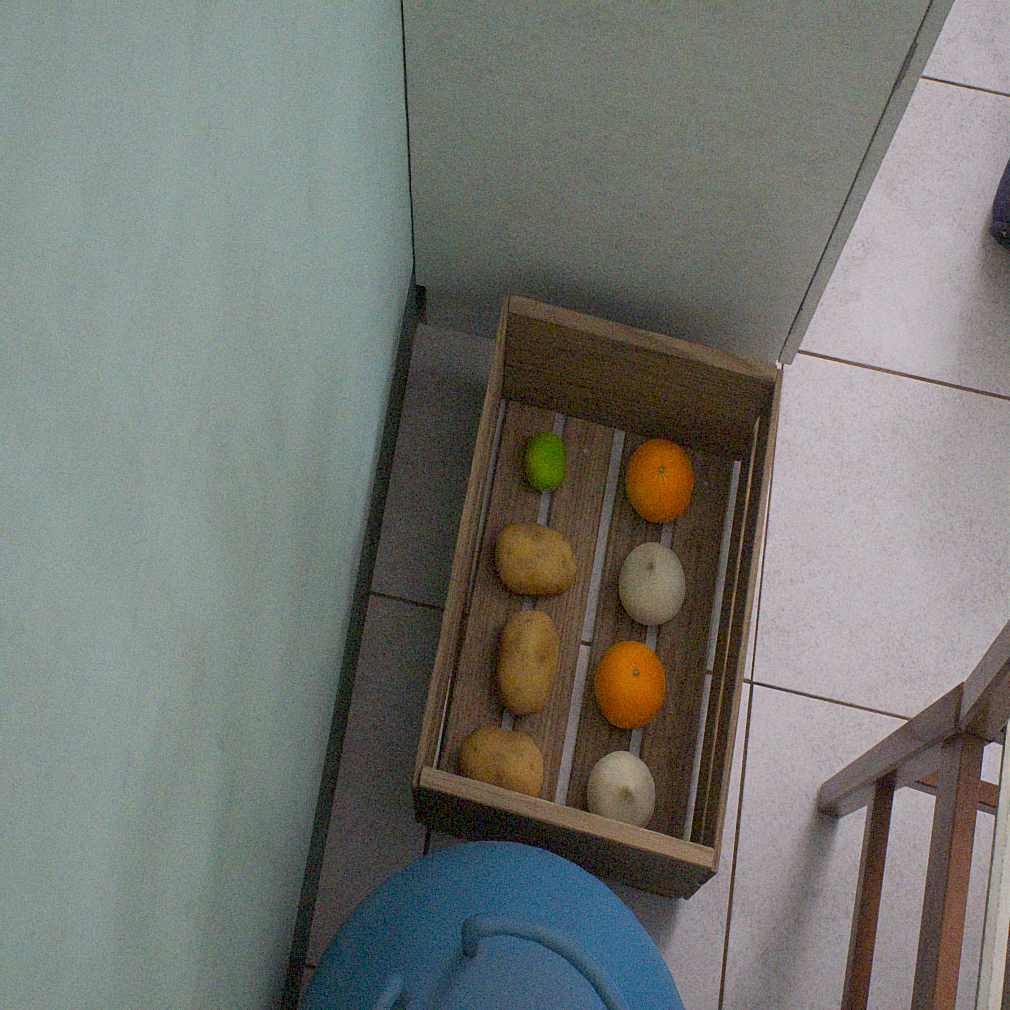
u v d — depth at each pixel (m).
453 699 1.562
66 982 0.630
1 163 0.435
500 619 1.587
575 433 1.647
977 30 1.813
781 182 1.297
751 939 1.507
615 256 1.464
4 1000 0.550
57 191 0.484
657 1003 1.166
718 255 1.422
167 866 0.795
